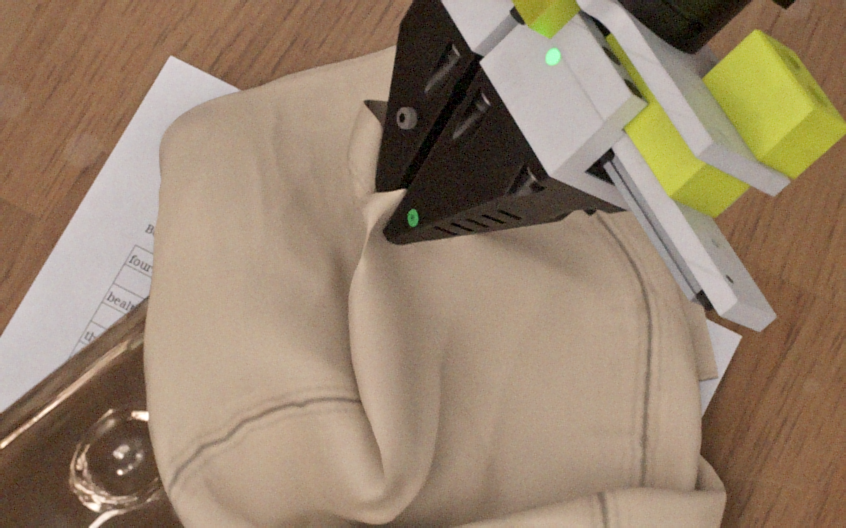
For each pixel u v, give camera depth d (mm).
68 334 694
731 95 558
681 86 544
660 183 547
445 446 639
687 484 658
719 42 722
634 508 634
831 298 694
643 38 549
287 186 676
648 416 666
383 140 619
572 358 661
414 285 633
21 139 716
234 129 686
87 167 712
